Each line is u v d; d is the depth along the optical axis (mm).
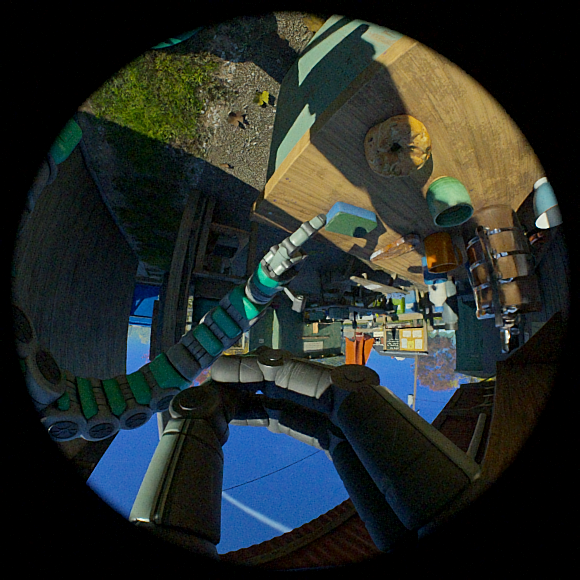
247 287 335
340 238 459
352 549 435
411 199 284
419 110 127
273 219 384
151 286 4722
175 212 1581
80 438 770
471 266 292
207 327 373
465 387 2592
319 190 291
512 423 141
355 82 126
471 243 281
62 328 824
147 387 290
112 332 1871
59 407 121
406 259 564
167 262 2952
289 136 314
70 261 884
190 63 408
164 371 318
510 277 201
